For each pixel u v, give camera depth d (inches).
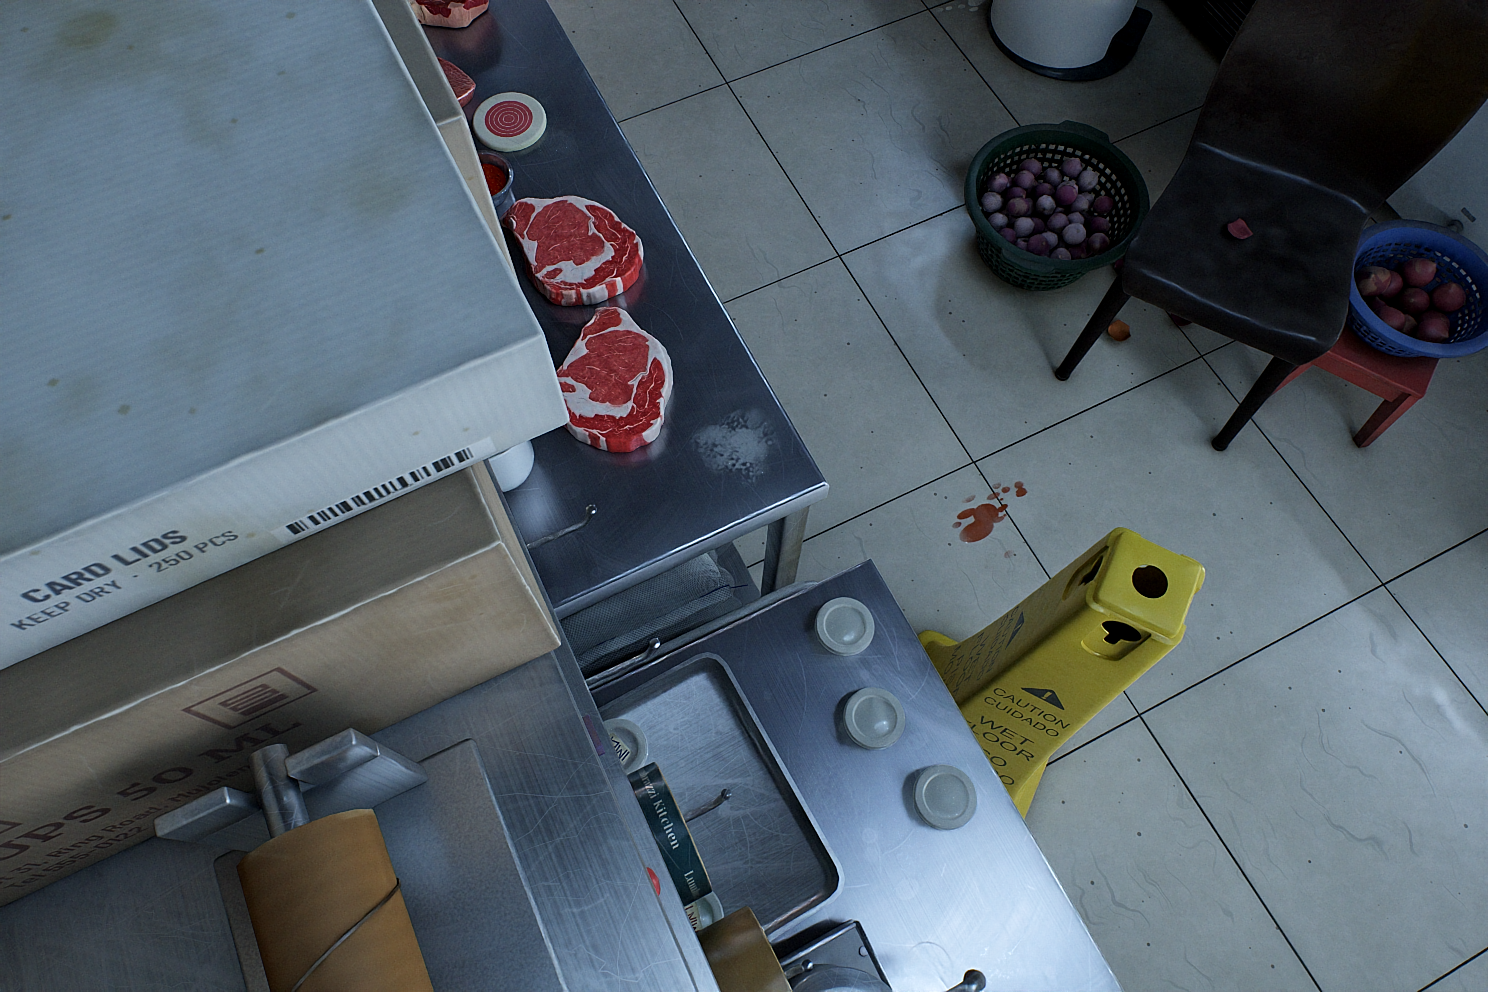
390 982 11.34
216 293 10.48
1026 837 39.97
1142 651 42.29
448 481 11.80
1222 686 76.39
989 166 96.64
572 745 15.14
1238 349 88.56
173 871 14.38
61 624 10.59
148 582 10.70
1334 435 85.20
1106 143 88.10
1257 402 78.34
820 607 43.73
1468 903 70.43
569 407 46.14
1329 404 86.40
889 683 42.41
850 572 44.39
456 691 15.16
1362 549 81.04
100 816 12.91
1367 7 65.56
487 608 12.93
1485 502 82.82
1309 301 70.64
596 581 44.10
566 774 14.97
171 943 14.00
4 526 9.41
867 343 88.43
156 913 14.15
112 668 10.86
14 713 10.66
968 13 104.82
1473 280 77.90
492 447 11.70
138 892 14.26
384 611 11.58
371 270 10.62
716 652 42.87
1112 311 78.28
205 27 12.00
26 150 11.21
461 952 13.82
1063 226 86.35
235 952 13.96
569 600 43.79
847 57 102.17
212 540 10.60
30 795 11.44
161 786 13.00
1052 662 47.45
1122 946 69.03
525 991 13.63
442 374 10.13
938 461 83.83
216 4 12.15
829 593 43.99
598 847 14.56
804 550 80.49
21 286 10.49
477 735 15.18
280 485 10.34
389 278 10.58
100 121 11.39
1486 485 83.44
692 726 41.54
